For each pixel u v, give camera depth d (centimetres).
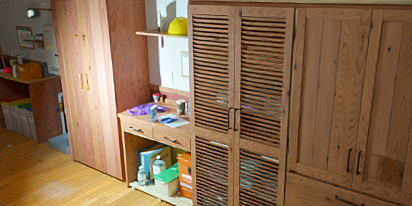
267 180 274.1
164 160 396.7
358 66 215.0
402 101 206.4
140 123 347.9
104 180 405.1
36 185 397.8
